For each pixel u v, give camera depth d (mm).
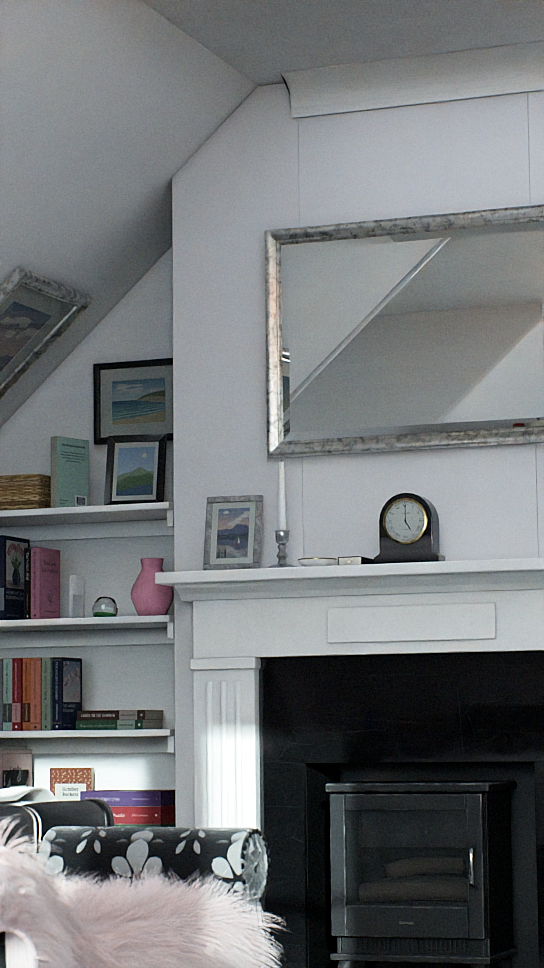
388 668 5686
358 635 5682
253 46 5683
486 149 5777
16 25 5052
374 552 5778
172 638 5995
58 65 5292
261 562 5885
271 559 5876
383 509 5668
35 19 5085
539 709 5538
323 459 5852
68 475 6184
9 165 5481
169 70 5654
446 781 5689
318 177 5935
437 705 5631
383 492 5785
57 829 3414
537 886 5496
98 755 6324
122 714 6022
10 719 6139
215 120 6013
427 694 5643
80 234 5984
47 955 2491
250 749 5764
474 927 5435
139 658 6309
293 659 5778
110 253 6180
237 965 3153
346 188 5903
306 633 5741
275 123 5994
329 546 5823
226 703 5797
